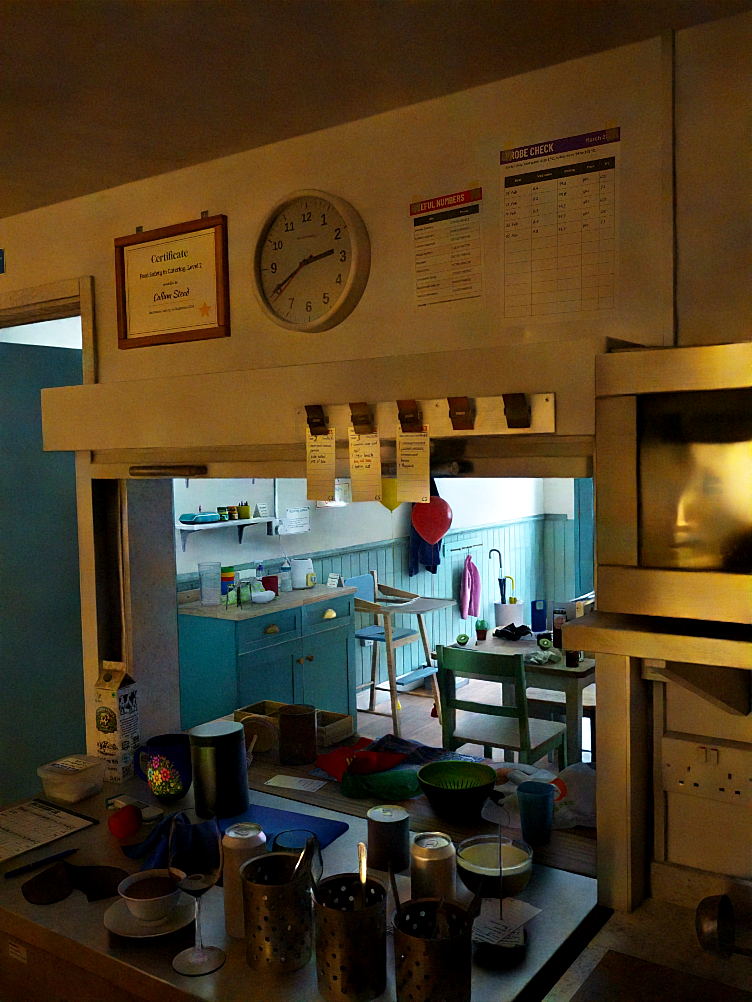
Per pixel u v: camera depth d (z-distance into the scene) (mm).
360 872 1276
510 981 1238
